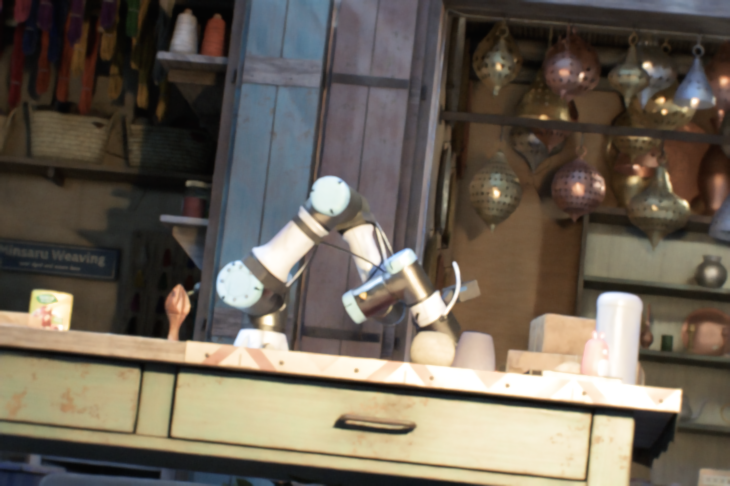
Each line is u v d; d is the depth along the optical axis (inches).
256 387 141.40
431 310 153.70
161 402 142.19
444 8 276.75
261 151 264.11
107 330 366.74
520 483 139.38
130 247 369.07
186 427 141.28
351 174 263.50
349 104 265.12
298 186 262.78
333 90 265.59
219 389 141.57
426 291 153.67
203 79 280.53
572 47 282.18
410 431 140.08
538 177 345.66
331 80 265.85
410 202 265.83
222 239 266.19
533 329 165.51
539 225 344.22
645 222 276.86
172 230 281.13
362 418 138.92
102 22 289.71
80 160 364.13
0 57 340.28
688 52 321.73
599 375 148.82
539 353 161.08
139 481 52.98
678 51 321.79
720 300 338.41
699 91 269.40
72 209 371.10
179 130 362.94
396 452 139.90
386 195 262.70
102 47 311.66
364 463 140.41
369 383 140.58
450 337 153.78
